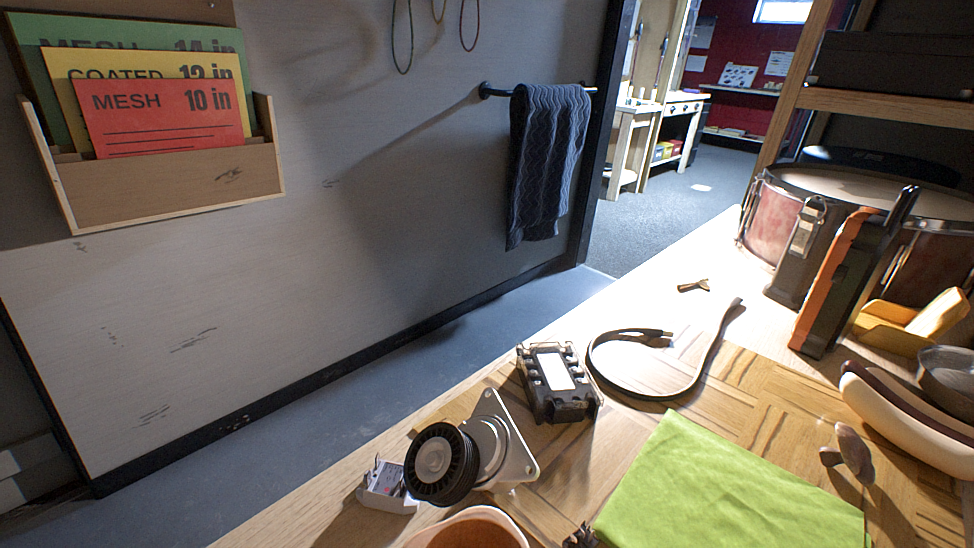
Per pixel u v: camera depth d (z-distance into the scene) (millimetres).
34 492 1178
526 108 1731
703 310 693
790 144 6312
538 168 1926
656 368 552
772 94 5786
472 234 1982
